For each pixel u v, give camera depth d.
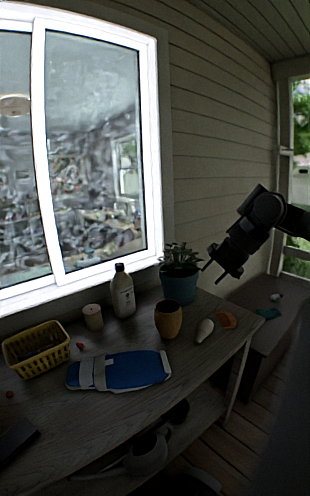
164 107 0.875
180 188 1.053
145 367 0.551
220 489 0.624
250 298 1.495
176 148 0.977
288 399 0.056
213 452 0.878
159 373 0.542
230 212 1.396
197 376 0.555
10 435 0.329
